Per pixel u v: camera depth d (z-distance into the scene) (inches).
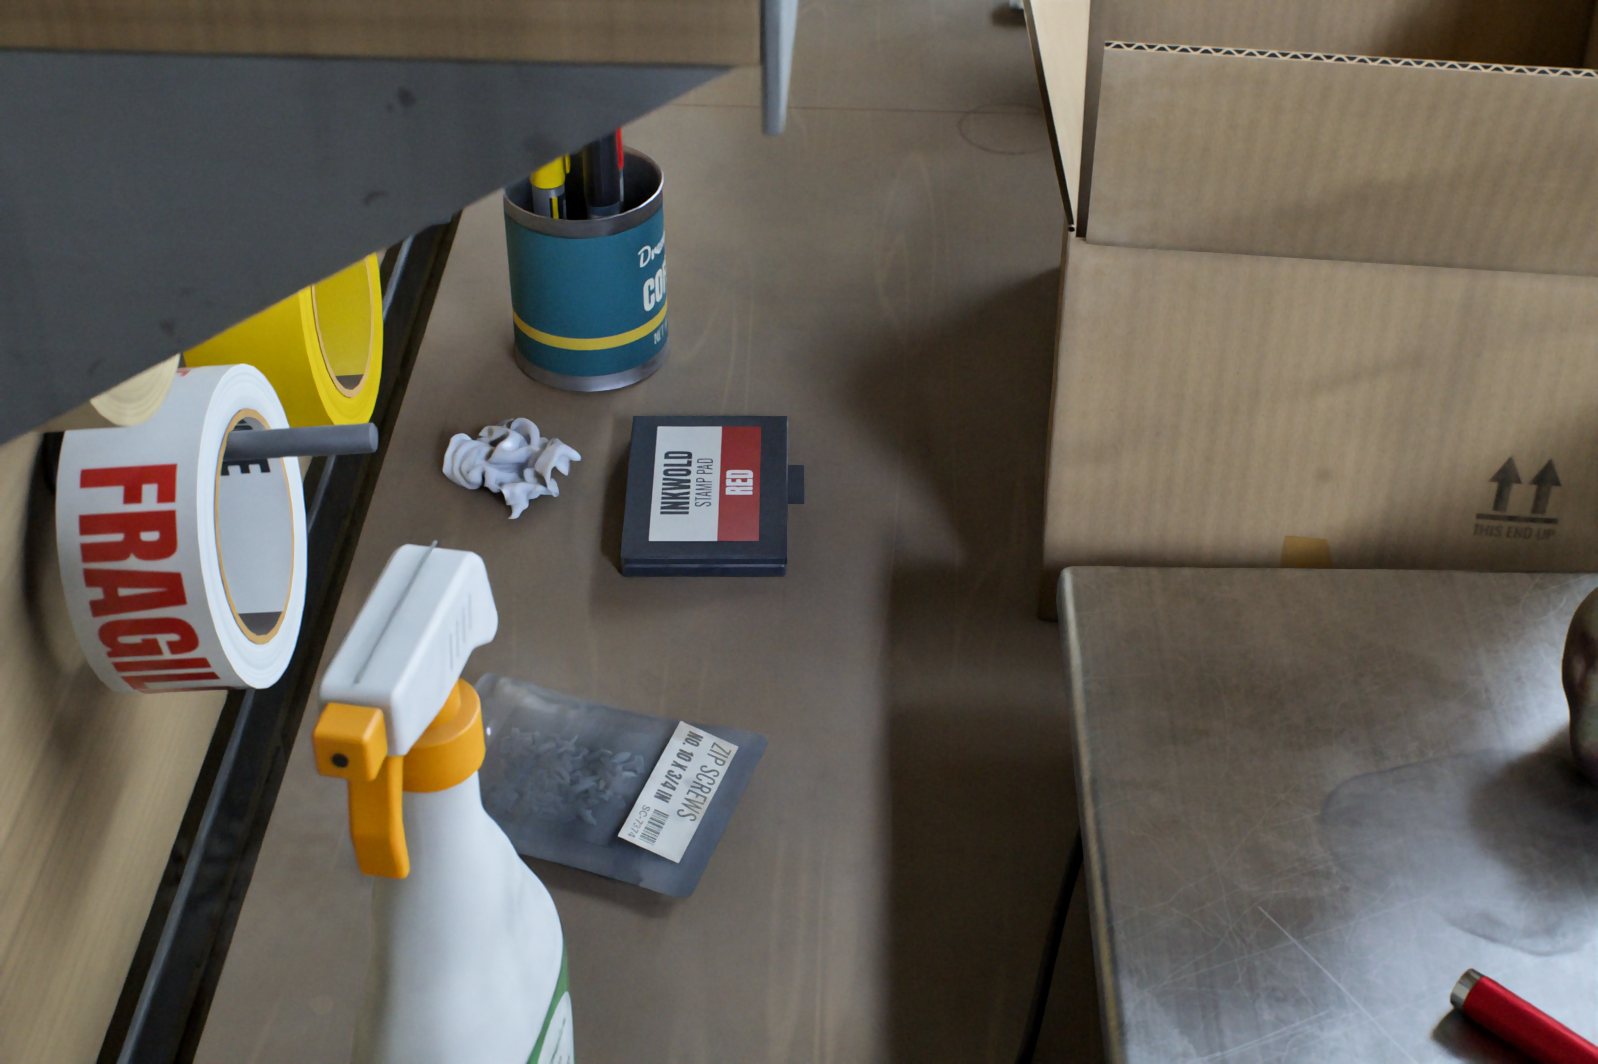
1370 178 35.38
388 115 19.36
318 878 37.53
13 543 30.71
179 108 19.41
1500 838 33.35
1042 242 52.66
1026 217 53.50
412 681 25.34
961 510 45.05
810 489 45.54
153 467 30.84
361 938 36.55
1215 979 31.30
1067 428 39.90
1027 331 49.86
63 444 31.14
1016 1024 35.28
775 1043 34.98
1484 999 30.38
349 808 26.02
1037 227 53.16
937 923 36.84
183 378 31.93
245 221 20.03
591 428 47.07
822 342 49.51
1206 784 34.17
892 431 47.04
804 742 40.02
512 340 49.52
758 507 44.18
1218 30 48.00
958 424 47.23
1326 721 35.22
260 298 20.50
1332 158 35.05
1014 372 48.67
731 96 57.93
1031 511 45.03
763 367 48.78
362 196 19.84
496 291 50.99
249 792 42.90
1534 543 40.19
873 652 41.83
